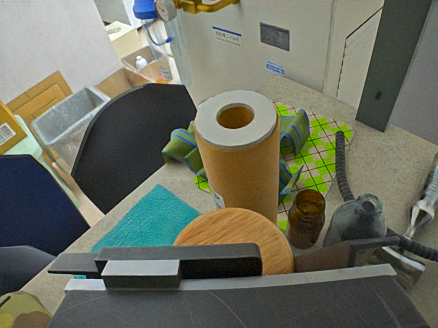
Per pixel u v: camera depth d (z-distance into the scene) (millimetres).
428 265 333
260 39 621
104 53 1924
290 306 69
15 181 634
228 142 183
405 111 1236
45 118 1530
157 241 416
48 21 1553
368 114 480
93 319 67
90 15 1715
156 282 77
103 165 682
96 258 84
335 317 64
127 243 418
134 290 78
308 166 459
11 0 1361
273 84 610
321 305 68
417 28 331
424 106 1167
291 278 79
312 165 459
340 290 72
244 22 620
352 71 667
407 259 313
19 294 358
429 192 363
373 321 61
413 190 402
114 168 708
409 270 304
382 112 455
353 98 787
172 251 86
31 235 719
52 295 391
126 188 747
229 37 691
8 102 1611
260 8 561
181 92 770
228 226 184
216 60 796
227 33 686
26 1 1416
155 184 492
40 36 1563
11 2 1366
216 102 210
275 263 166
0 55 1456
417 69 1067
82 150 636
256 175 205
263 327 63
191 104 812
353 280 74
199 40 788
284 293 73
